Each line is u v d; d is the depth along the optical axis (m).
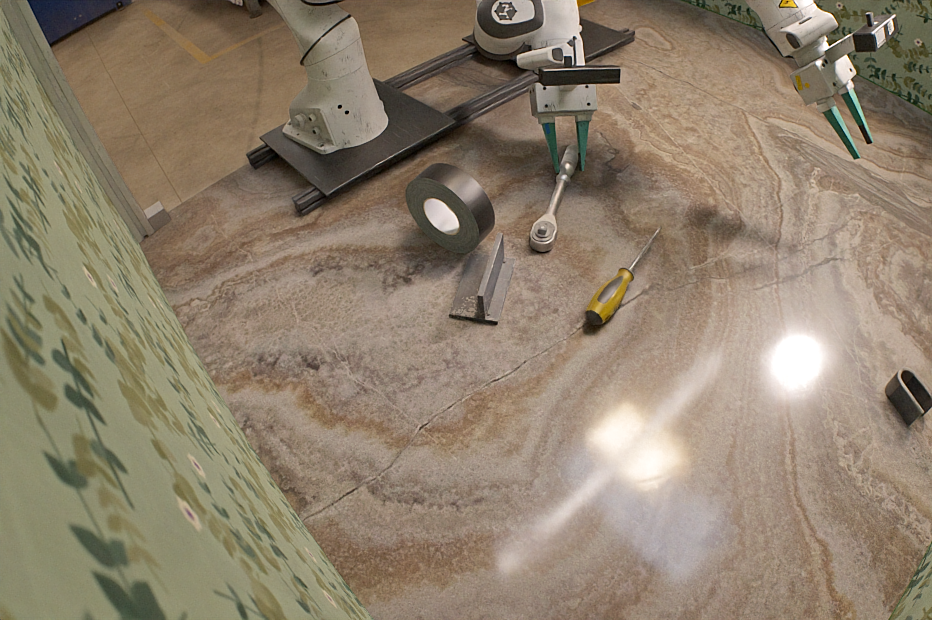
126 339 0.360
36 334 0.186
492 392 0.707
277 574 0.319
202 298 0.863
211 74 3.017
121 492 0.178
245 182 1.046
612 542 0.574
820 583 0.505
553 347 0.738
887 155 0.934
